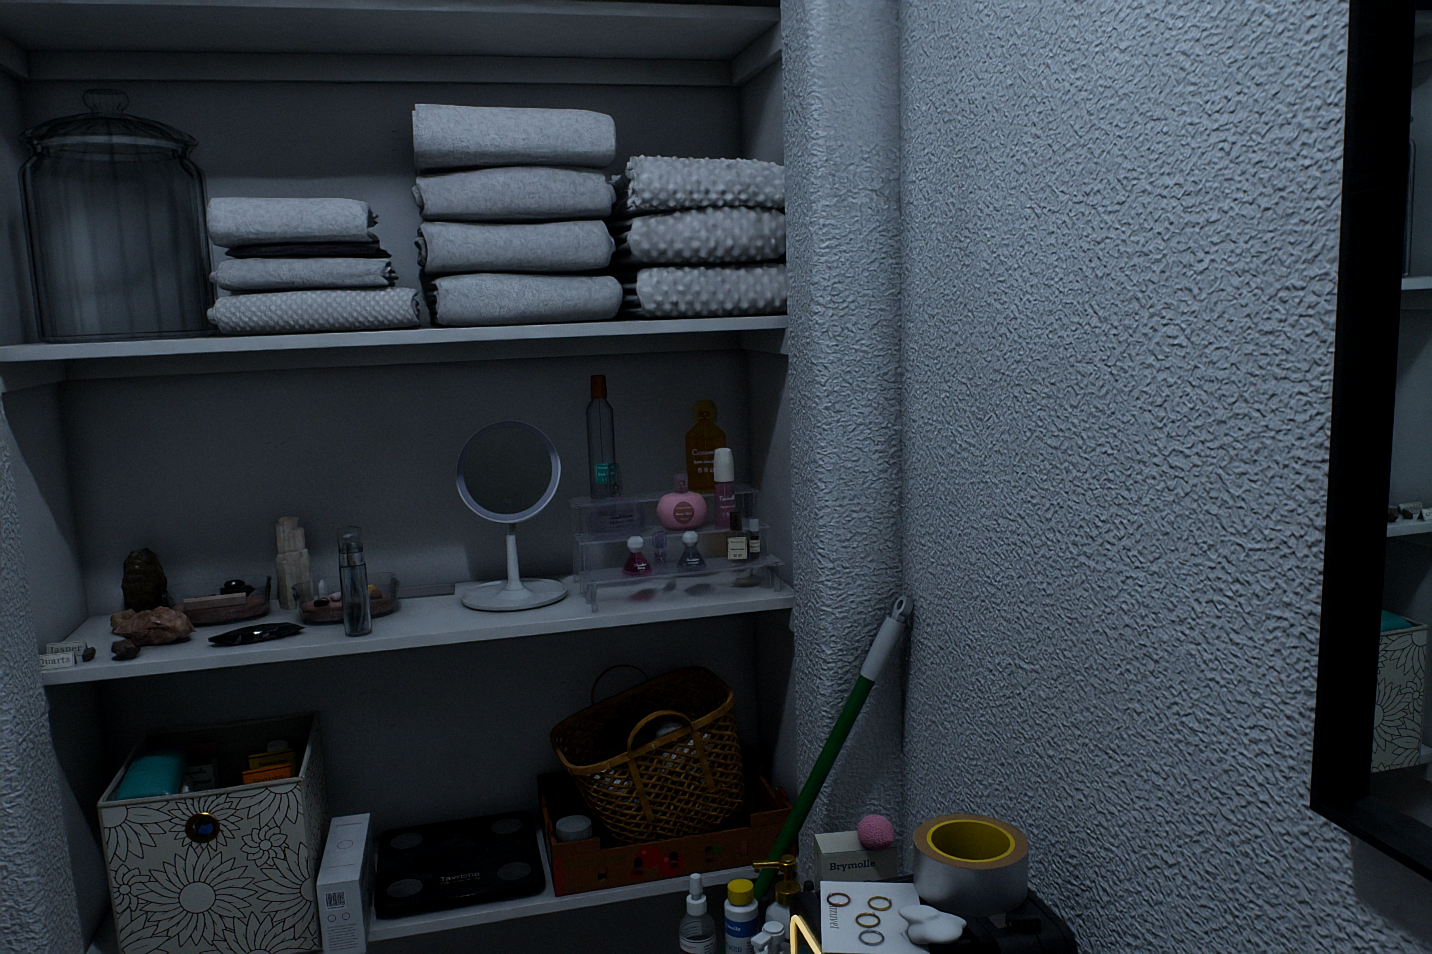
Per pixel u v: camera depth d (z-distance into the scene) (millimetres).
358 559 1539
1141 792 955
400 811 1878
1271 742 794
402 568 1815
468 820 1890
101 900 1654
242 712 1786
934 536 1333
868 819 1310
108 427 1668
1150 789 941
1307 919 770
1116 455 956
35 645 1286
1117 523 962
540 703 1911
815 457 1397
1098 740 1015
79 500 1674
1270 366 768
